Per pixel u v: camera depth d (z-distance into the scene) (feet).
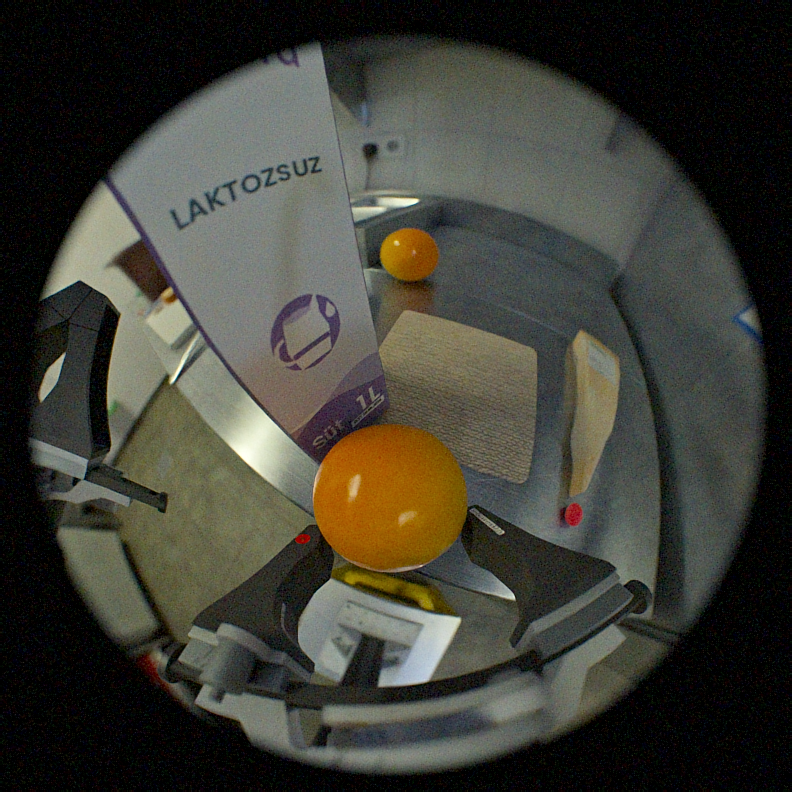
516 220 1.281
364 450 0.307
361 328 0.374
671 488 0.413
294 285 0.241
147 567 1.967
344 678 0.542
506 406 0.623
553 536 0.433
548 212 1.139
